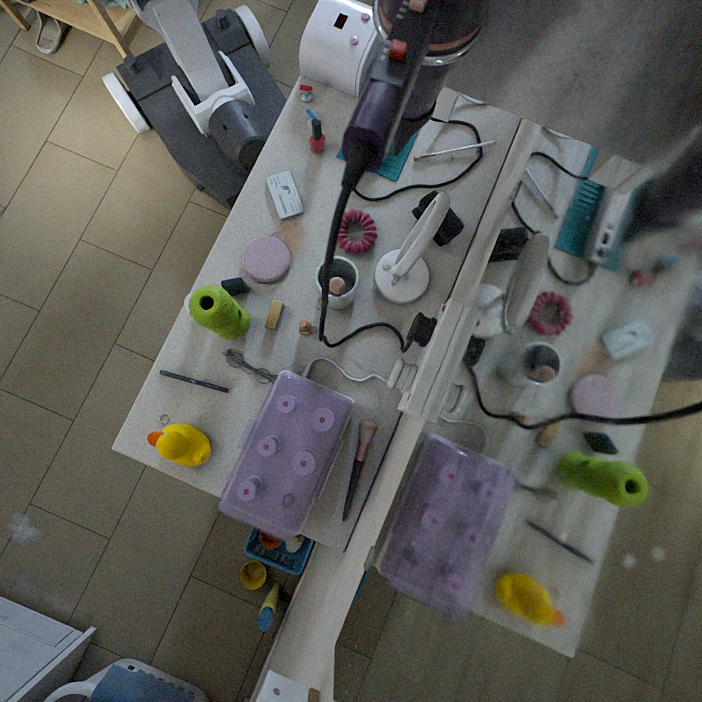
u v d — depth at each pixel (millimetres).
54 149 1670
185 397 759
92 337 1571
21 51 1724
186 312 781
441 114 619
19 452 1510
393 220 814
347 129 266
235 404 760
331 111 843
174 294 1600
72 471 1504
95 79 1715
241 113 1326
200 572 1467
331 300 713
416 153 834
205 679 1423
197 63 1312
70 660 1334
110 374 1554
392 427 760
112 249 1619
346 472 747
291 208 803
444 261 805
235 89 1353
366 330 783
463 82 511
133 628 1439
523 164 625
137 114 1546
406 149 832
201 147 1503
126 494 1497
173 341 773
